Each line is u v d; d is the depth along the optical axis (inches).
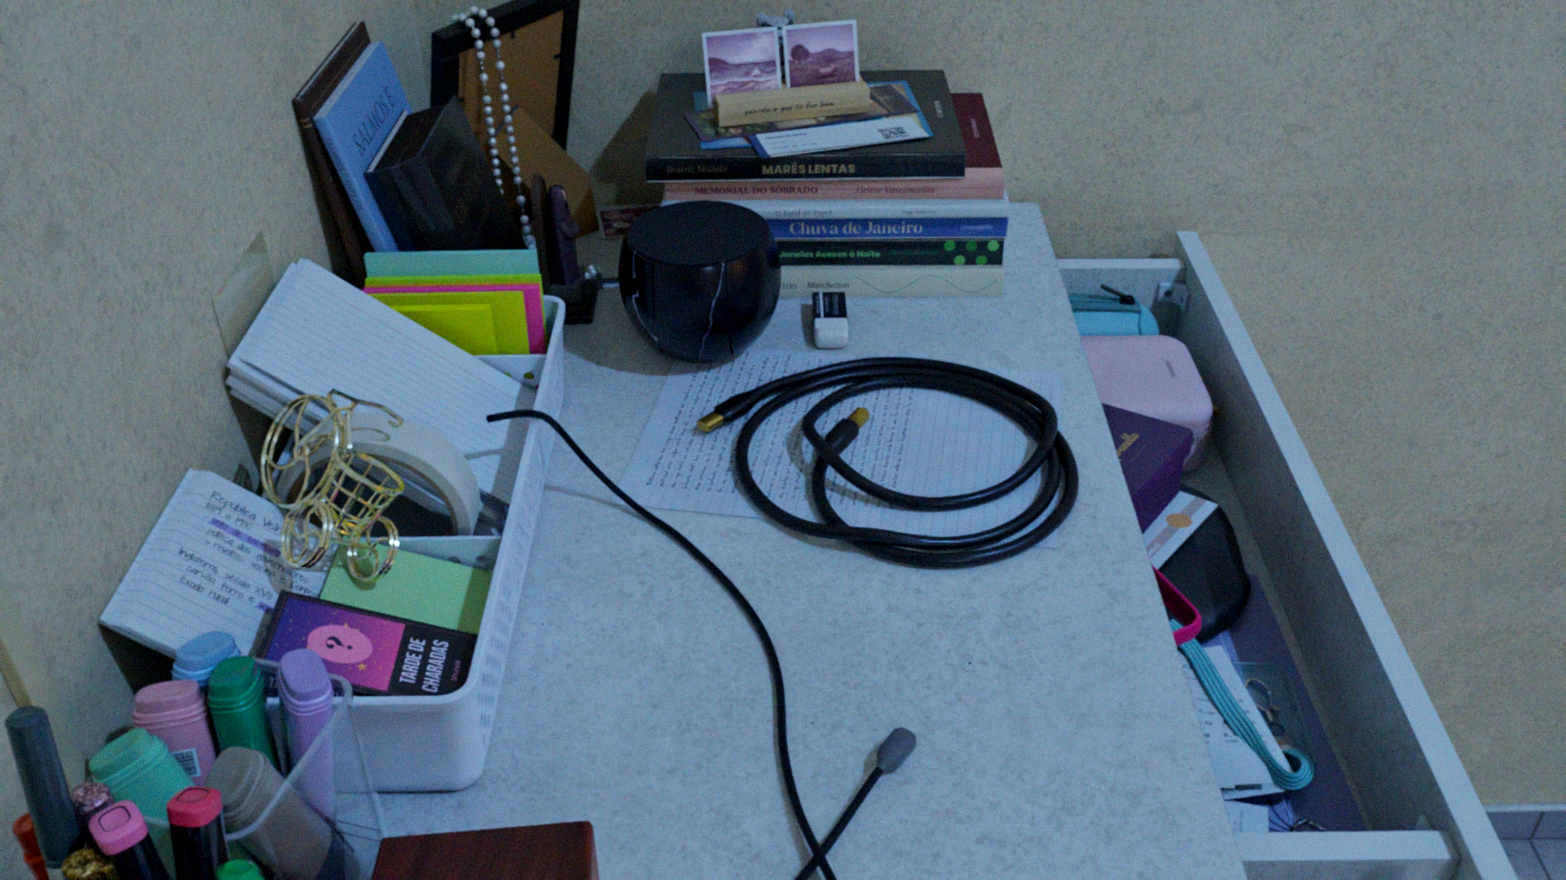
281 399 25.91
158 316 23.06
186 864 15.39
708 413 31.97
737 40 35.33
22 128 18.93
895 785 22.97
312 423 26.15
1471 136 39.90
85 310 20.67
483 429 28.53
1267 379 34.62
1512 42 38.24
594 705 24.55
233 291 26.13
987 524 28.52
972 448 30.71
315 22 30.48
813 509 29.00
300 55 29.58
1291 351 44.28
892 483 29.70
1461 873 23.07
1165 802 22.58
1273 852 23.29
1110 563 27.51
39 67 19.35
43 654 19.46
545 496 29.54
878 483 29.71
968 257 35.71
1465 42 38.27
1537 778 56.08
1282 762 27.51
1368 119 39.66
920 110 36.32
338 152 29.84
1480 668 52.44
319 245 30.81
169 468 23.46
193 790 15.54
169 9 23.39
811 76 36.01
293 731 19.39
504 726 24.16
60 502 19.95
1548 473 46.98
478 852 20.21
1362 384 44.98
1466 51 38.42
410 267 30.91
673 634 26.02
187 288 24.16
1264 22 38.06
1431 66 38.70
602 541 28.29
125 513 21.91
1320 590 29.67
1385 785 26.22
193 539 22.88
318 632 22.14
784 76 36.75
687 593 26.95
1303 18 37.98
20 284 18.91
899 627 26.09
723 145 34.60
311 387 26.08
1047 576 27.22
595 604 26.73
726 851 21.92
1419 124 39.72
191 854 15.34
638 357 34.07
